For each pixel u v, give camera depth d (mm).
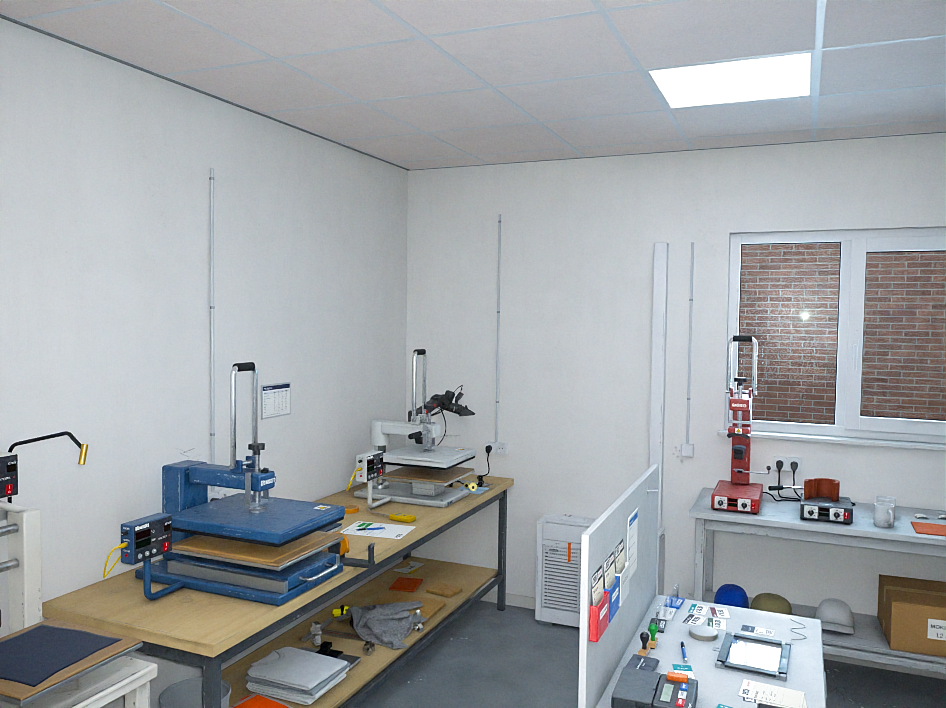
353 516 3757
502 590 4660
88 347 2769
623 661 2169
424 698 3595
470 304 4801
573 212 4519
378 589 4335
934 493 3845
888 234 3934
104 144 2806
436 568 4705
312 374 4042
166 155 3078
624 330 4427
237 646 2452
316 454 4098
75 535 2742
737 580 4234
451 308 4854
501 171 4686
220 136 3357
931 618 3425
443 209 4849
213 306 3319
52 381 2640
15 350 2512
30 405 2567
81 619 2509
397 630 3647
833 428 4069
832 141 3965
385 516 3764
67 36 2584
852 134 3821
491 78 2984
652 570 2610
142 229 2978
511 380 4713
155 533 2592
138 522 2547
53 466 2653
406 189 4930
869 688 3747
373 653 3519
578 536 4365
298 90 3178
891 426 3937
